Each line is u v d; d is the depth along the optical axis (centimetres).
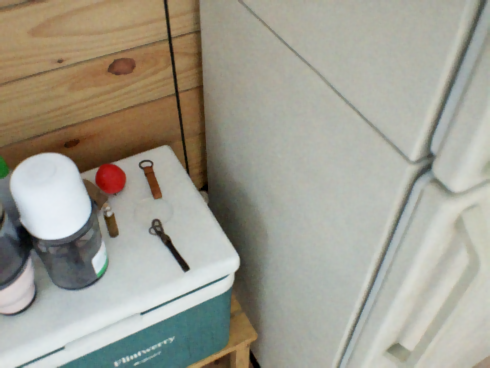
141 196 104.5
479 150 47.5
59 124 108.9
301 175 82.4
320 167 75.7
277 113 82.6
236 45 87.9
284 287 108.3
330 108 67.6
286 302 110.5
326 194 76.9
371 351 81.6
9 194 84.0
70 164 75.7
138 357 103.4
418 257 61.4
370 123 61.4
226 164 115.2
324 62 65.0
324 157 73.6
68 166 75.2
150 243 96.5
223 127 108.5
